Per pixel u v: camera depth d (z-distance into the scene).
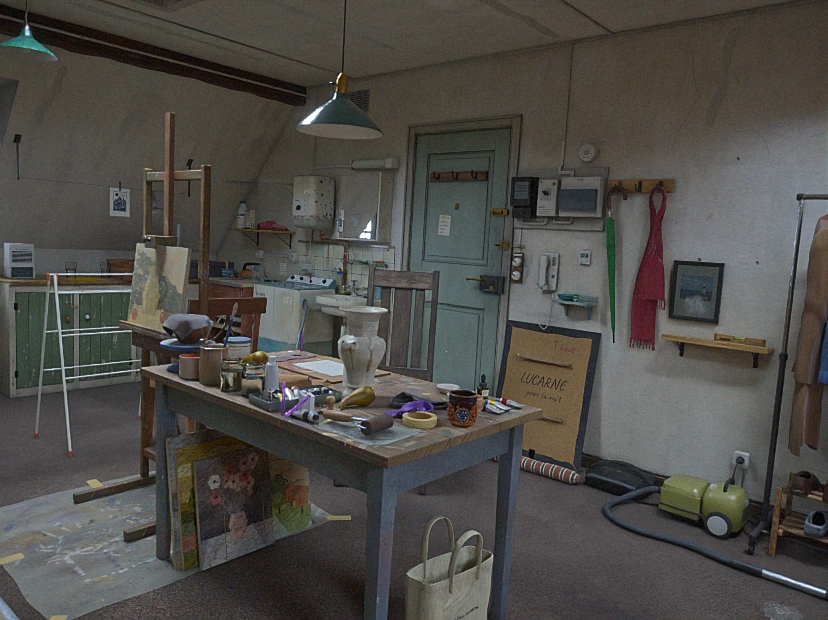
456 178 4.343
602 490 3.472
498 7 3.303
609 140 3.644
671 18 3.324
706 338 3.345
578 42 3.731
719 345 3.195
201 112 4.995
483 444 2.016
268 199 5.759
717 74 3.255
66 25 3.950
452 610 1.931
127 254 5.698
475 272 4.297
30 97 4.192
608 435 3.724
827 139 2.957
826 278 2.567
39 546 2.539
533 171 3.954
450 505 3.161
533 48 3.925
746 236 3.199
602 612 2.301
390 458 1.591
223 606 2.207
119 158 4.915
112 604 2.182
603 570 2.604
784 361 2.862
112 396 4.800
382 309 2.179
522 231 4.044
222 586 2.330
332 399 1.932
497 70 4.115
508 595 2.378
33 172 4.617
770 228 3.127
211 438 2.549
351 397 2.022
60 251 5.281
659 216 3.410
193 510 2.453
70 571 2.369
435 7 3.358
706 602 2.407
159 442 2.430
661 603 2.383
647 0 3.106
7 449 3.583
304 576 2.430
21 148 4.428
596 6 3.219
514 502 2.171
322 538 2.742
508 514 2.154
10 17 3.697
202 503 2.438
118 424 4.140
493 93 4.142
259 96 5.141
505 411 2.089
